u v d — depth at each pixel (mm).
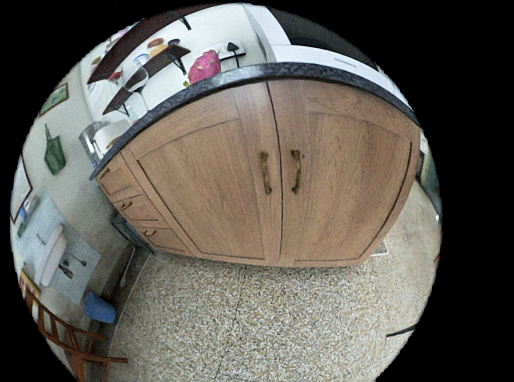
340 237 382
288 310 543
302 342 394
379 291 333
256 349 445
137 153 342
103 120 586
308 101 150
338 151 201
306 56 74
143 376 325
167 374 369
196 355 471
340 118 146
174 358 460
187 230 627
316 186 288
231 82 147
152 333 592
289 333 455
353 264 465
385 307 238
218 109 215
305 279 623
